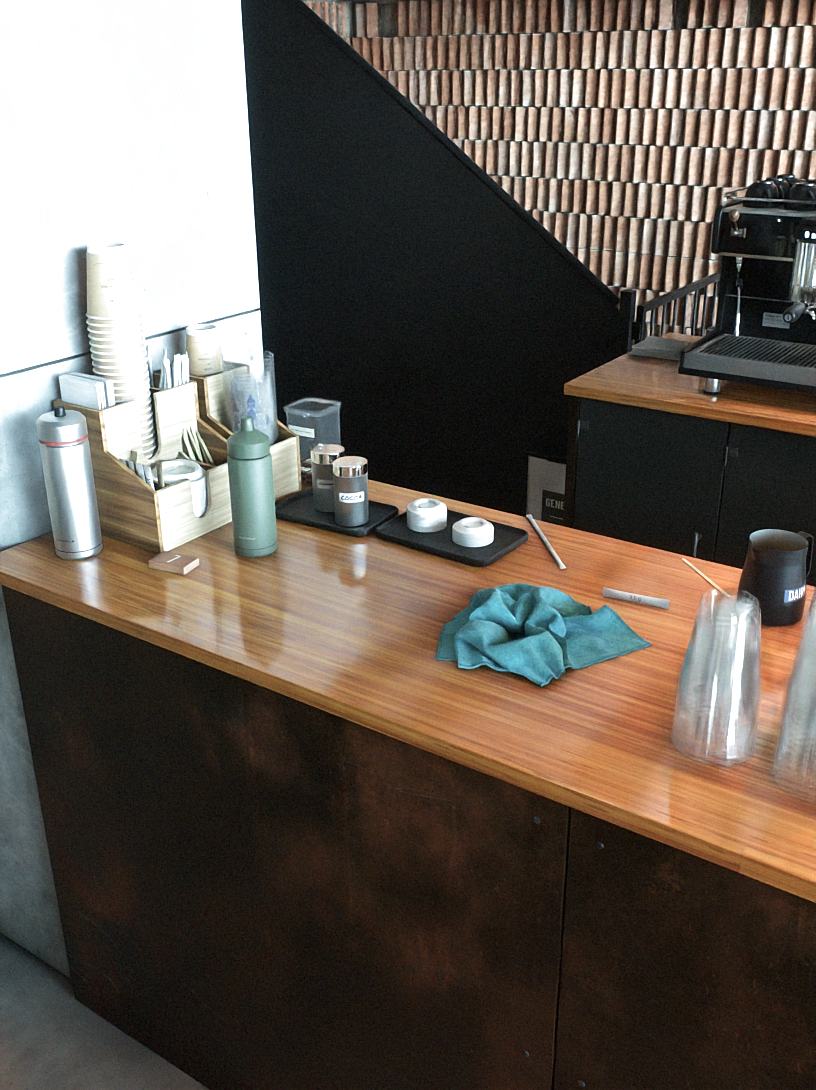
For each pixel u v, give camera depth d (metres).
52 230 1.717
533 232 3.657
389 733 1.309
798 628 1.502
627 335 3.576
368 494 1.985
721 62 5.277
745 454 2.684
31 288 1.709
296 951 1.631
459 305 3.922
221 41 1.918
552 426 3.868
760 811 1.135
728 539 2.787
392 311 4.101
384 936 1.496
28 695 1.833
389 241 4.002
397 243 3.985
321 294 4.269
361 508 1.829
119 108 1.771
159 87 1.828
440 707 1.324
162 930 1.839
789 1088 1.178
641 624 1.516
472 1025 1.451
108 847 1.850
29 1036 2.047
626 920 1.231
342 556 1.735
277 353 4.508
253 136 4.200
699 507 2.803
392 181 3.908
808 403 2.699
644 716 1.302
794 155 5.229
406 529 1.824
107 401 1.745
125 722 1.689
